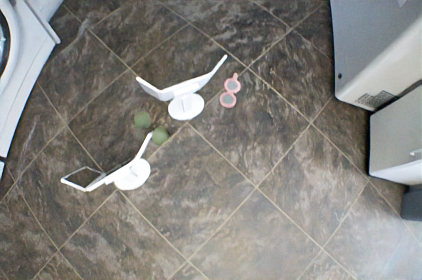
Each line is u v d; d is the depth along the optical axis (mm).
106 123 952
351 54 897
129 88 1003
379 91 844
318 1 1256
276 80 1061
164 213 872
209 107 1001
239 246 856
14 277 720
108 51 1051
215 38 1105
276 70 1076
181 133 962
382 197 941
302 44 1136
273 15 1179
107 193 875
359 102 975
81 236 819
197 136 963
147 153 930
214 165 935
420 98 648
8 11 594
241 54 1088
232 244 856
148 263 815
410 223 911
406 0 500
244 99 1022
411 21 486
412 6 475
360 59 815
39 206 832
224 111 1001
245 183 924
